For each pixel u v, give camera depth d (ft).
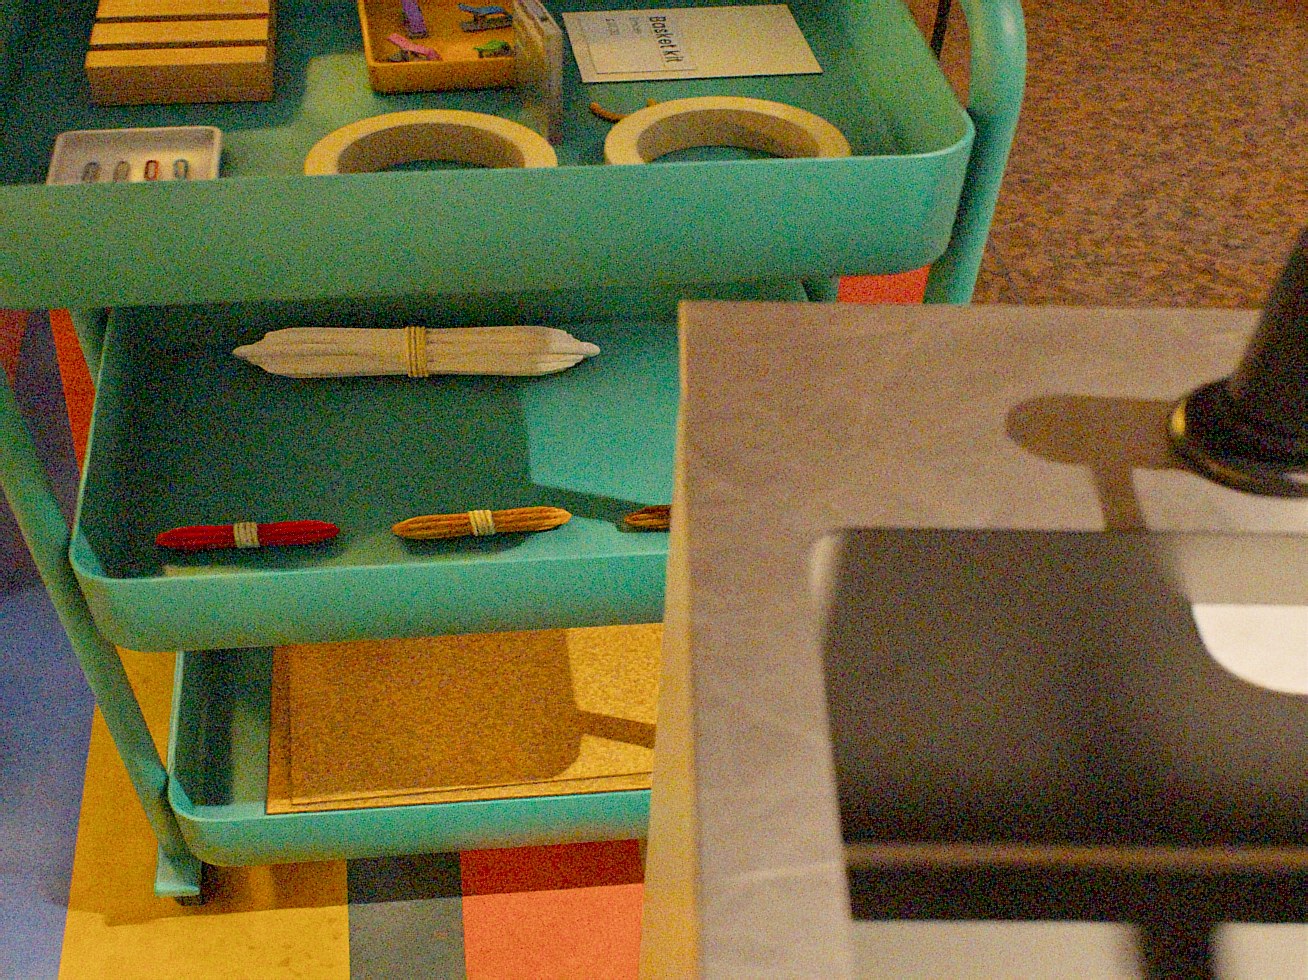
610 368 3.610
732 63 2.839
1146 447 1.589
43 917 3.971
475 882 4.066
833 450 1.576
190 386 3.537
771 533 1.490
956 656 1.671
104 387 3.209
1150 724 1.776
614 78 2.791
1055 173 6.567
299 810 3.763
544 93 2.570
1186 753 1.826
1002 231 6.250
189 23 2.747
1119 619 1.617
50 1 2.910
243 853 3.613
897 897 1.963
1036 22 7.538
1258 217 6.360
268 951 3.914
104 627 2.940
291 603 2.891
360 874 4.077
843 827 1.967
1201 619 1.585
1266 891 1.979
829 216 2.284
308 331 3.516
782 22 2.956
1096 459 1.574
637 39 2.893
